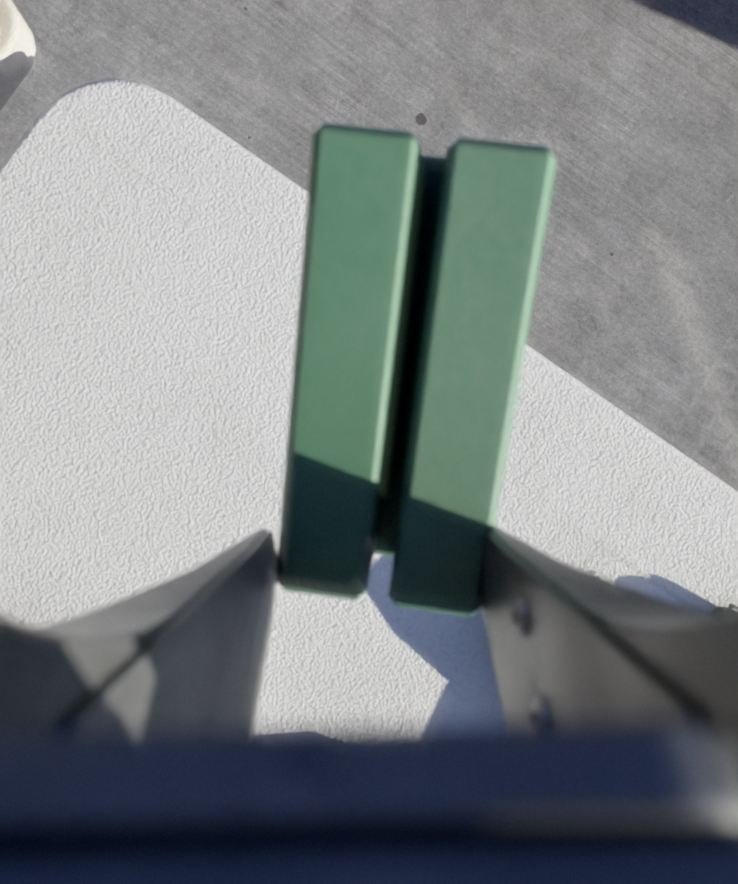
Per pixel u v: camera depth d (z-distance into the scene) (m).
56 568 0.362
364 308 0.129
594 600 0.086
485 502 0.136
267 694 0.368
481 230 0.124
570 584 0.094
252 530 0.370
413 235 0.150
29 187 0.367
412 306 0.153
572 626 0.085
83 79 1.102
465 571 0.140
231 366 0.372
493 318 0.127
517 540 0.126
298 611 0.371
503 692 0.128
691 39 1.182
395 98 1.140
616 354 1.155
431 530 0.138
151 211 0.371
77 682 0.059
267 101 1.124
